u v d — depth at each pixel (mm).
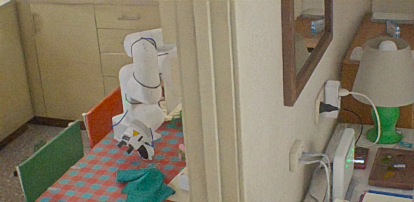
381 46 2120
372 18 2794
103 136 2705
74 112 4266
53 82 4234
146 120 2208
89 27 3977
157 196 2094
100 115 2669
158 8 3764
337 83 2107
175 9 1261
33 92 4325
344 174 1844
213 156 1335
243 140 1326
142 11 3808
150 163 2303
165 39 1388
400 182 1962
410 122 2349
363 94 2133
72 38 4051
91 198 2112
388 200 1850
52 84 4243
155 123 2222
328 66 2203
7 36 4049
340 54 2415
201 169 1371
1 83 4034
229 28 1230
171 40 1384
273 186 1636
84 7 3935
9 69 4098
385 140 2200
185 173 2222
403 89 2084
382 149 2142
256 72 1416
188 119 1336
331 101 2102
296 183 1883
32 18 4101
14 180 3813
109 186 2176
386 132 2211
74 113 4269
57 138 2407
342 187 1851
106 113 2716
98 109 2649
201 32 1239
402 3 3159
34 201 2304
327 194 1945
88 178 2233
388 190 1936
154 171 2152
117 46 3958
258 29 1405
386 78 2079
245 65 1298
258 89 1440
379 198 1864
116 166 2299
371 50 2099
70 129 2481
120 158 2351
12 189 3718
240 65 1269
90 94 4165
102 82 4097
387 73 2076
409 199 1845
